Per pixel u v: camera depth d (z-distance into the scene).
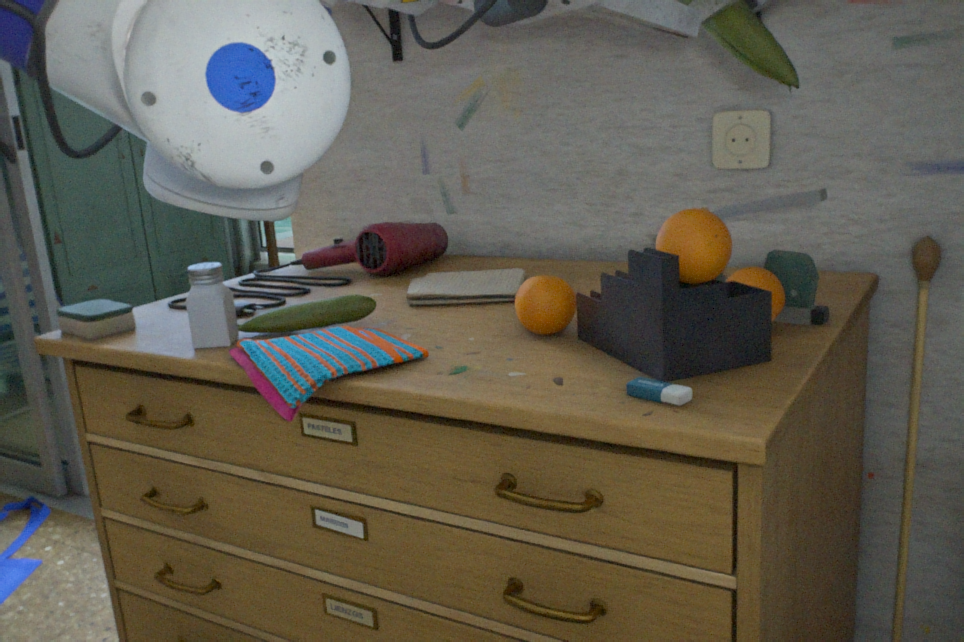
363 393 0.886
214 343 1.052
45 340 1.156
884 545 1.298
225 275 4.315
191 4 0.375
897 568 1.201
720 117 1.254
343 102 0.404
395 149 1.569
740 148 1.252
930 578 1.276
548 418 0.779
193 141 0.388
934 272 1.148
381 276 1.396
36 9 0.373
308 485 1.007
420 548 0.941
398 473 0.930
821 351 0.882
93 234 3.680
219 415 1.057
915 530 1.270
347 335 0.993
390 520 0.954
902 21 1.117
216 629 1.173
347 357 0.915
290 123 0.397
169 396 1.098
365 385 0.884
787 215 1.250
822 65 1.177
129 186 3.811
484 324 1.071
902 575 1.194
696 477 0.752
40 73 0.384
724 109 1.257
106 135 0.475
